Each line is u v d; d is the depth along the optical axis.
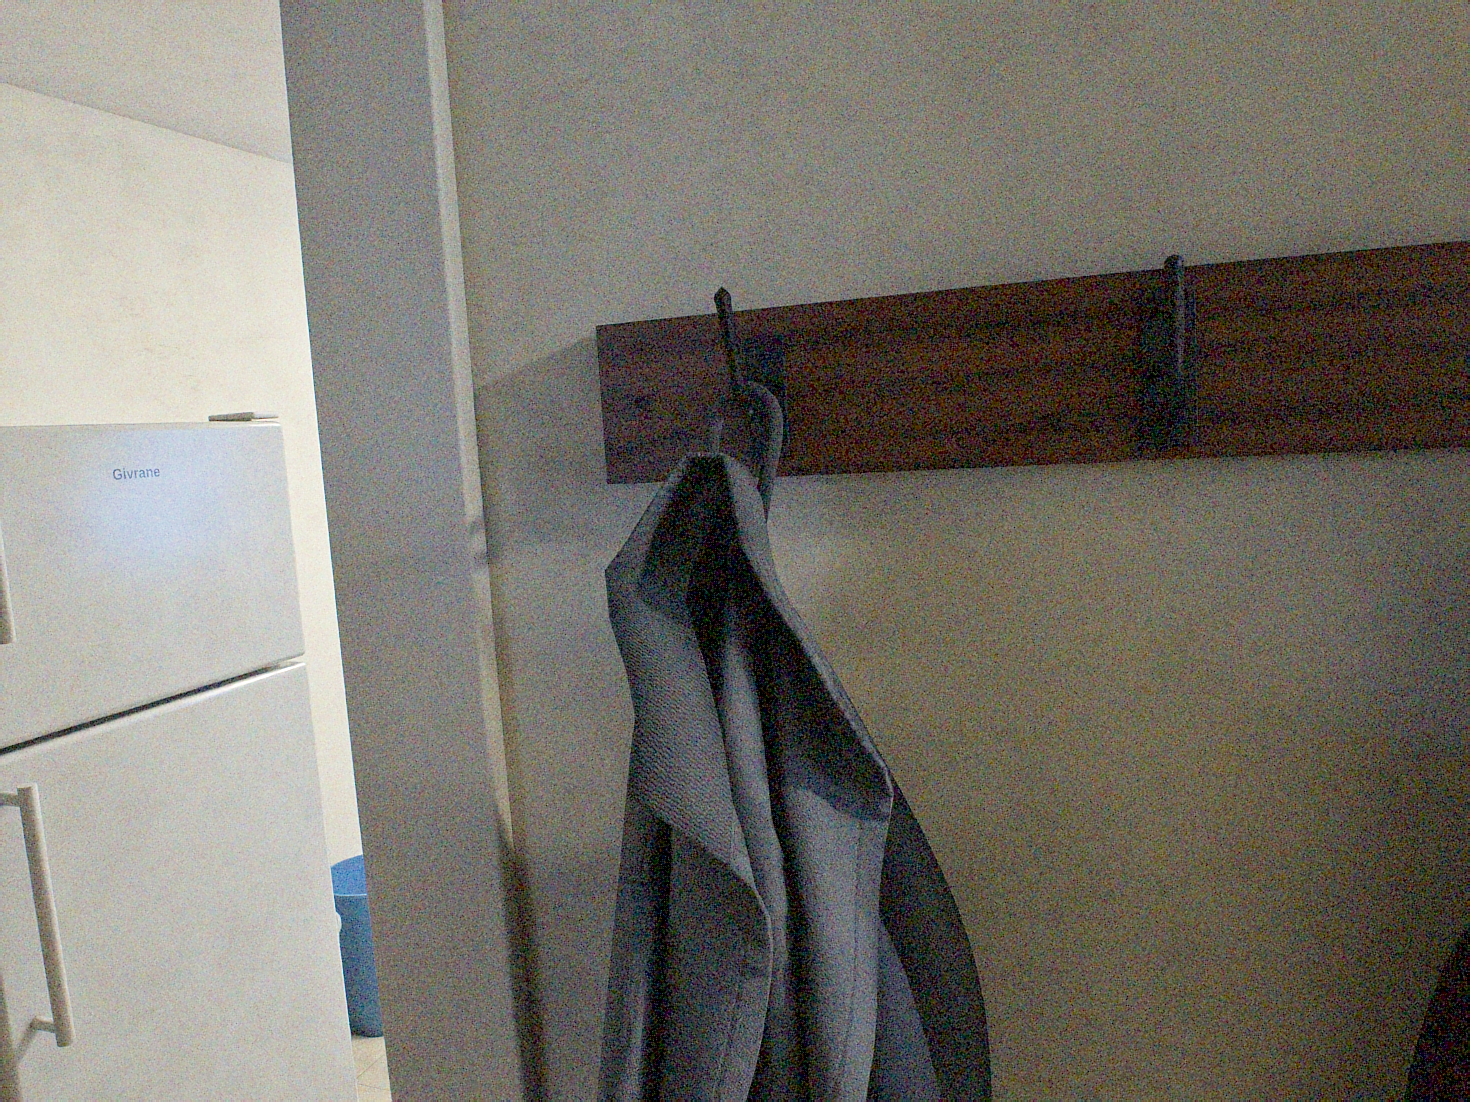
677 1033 0.497
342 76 0.631
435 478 0.642
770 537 0.592
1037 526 0.541
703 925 0.488
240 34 1.886
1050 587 0.542
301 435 2.784
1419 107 0.461
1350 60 0.468
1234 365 0.484
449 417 0.633
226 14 1.795
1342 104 0.471
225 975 1.600
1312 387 0.474
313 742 1.795
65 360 2.145
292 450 2.752
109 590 1.432
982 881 0.573
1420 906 0.500
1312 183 0.479
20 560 1.312
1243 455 0.487
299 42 0.639
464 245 0.636
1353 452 0.487
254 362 2.633
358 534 0.667
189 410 2.442
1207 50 0.488
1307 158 0.479
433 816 0.674
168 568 1.525
